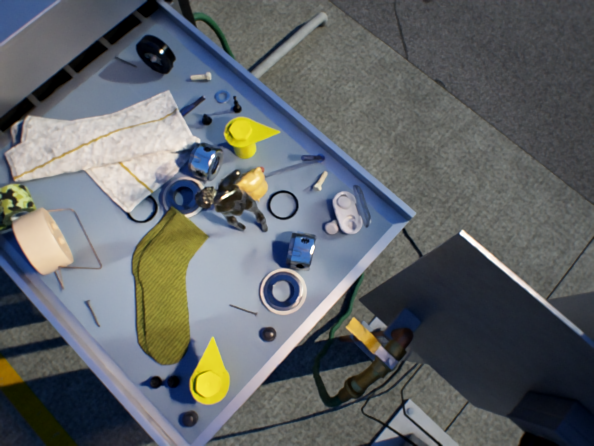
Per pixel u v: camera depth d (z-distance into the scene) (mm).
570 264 1679
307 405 1535
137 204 767
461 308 568
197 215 762
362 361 1577
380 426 1518
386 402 1539
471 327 595
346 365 1573
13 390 1538
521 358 543
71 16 744
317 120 1840
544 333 441
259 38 1951
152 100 818
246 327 710
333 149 776
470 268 457
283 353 702
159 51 776
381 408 1534
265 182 758
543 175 1780
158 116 807
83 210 763
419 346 942
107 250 744
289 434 1509
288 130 811
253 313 712
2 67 711
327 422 1520
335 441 1504
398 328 763
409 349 1082
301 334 711
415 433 1501
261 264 739
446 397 1545
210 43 835
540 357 496
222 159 776
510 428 1517
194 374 626
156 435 647
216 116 815
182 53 852
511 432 1514
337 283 731
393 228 761
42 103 823
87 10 760
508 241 1703
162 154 781
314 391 1548
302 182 780
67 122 777
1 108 764
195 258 741
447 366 887
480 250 412
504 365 613
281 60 1920
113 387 665
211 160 724
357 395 701
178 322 703
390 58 1927
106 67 842
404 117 1847
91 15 774
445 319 656
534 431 561
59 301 722
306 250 682
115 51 856
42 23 712
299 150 797
